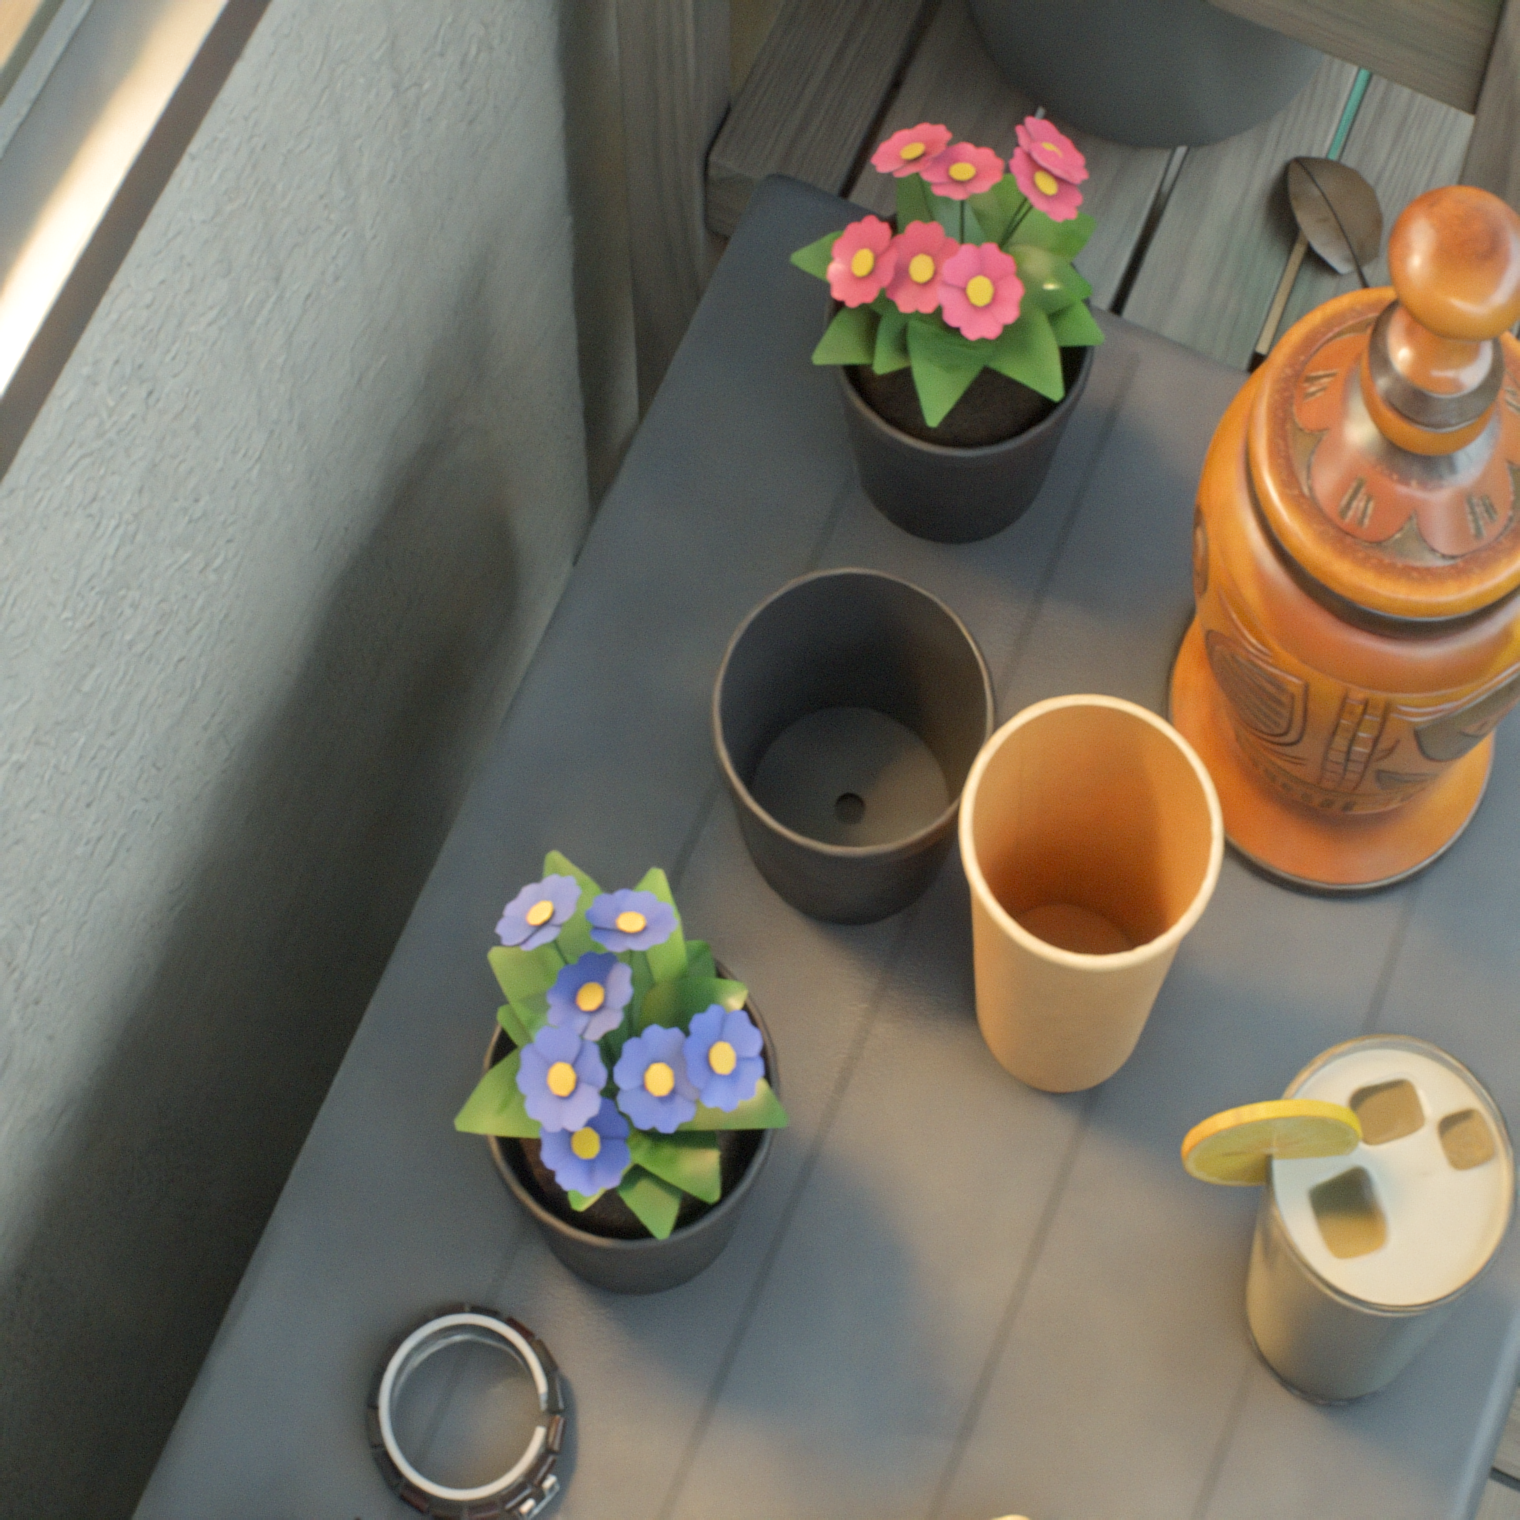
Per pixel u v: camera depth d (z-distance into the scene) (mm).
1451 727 1117
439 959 1223
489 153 1449
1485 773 1244
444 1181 1188
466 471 1575
